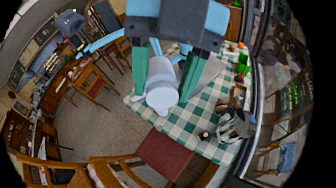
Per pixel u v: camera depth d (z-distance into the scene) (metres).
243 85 0.357
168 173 0.492
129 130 1.266
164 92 0.125
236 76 0.411
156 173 0.834
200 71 0.099
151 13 0.060
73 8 2.111
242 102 0.279
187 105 0.447
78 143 1.370
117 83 1.965
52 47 3.192
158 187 0.717
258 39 0.475
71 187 0.241
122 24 2.909
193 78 0.106
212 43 0.070
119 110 1.528
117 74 2.170
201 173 0.690
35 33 0.957
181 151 0.563
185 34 0.052
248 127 0.154
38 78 2.621
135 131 1.232
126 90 1.746
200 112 0.405
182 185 0.668
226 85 0.427
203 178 0.567
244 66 0.363
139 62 0.099
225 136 0.223
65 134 1.638
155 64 0.155
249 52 1.254
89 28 4.427
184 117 0.419
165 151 0.596
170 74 0.138
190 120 0.401
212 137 0.324
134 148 1.092
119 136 1.251
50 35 1.525
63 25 0.117
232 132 0.184
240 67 0.387
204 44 0.072
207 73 0.490
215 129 0.314
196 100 0.445
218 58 0.549
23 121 0.720
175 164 0.520
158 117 0.460
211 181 0.336
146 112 0.497
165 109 0.399
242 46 0.502
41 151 0.584
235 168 0.296
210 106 0.403
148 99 0.134
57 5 0.971
